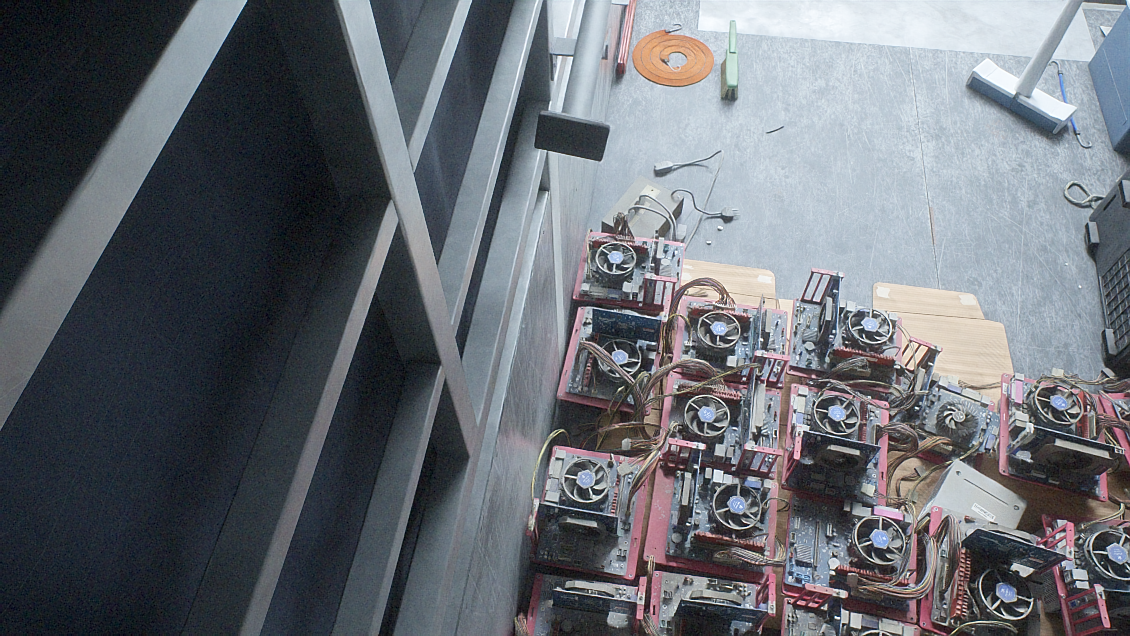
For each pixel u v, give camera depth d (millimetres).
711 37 2521
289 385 455
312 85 457
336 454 624
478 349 974
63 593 334
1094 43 2480
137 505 381
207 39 299
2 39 279
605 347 1747
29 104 295
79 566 340
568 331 1918
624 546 1554
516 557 1408
